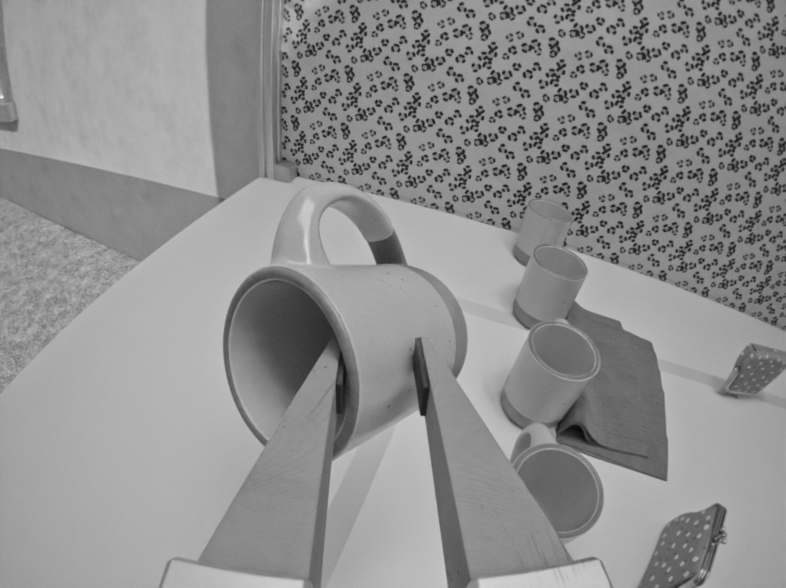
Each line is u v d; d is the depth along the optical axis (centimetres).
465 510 7.7
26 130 158.8
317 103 72.5
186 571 5.3
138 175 145.0
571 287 48.3
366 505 33.5
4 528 21.4
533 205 65.6
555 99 58.6
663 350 54.4
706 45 42.5
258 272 15.1
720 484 35.7
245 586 5.3
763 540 28.5
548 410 38.0
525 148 65.7
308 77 69.5
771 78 39.6
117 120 130.1
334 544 30.1
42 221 203.3
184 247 60.3
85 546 24.0
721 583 25.6
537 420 39.4
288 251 15.1
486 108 63.6
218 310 50.4
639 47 47.8
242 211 70.8
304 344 21.0
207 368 42.9
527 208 63.1
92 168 154.0
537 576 5.8
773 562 25.8
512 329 54.5
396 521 32.6
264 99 71.8
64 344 41.0
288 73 70.0
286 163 81.4
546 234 61.5
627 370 49.2
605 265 71.8
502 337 53.0
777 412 45.0
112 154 143.2
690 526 26.9
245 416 16.5
